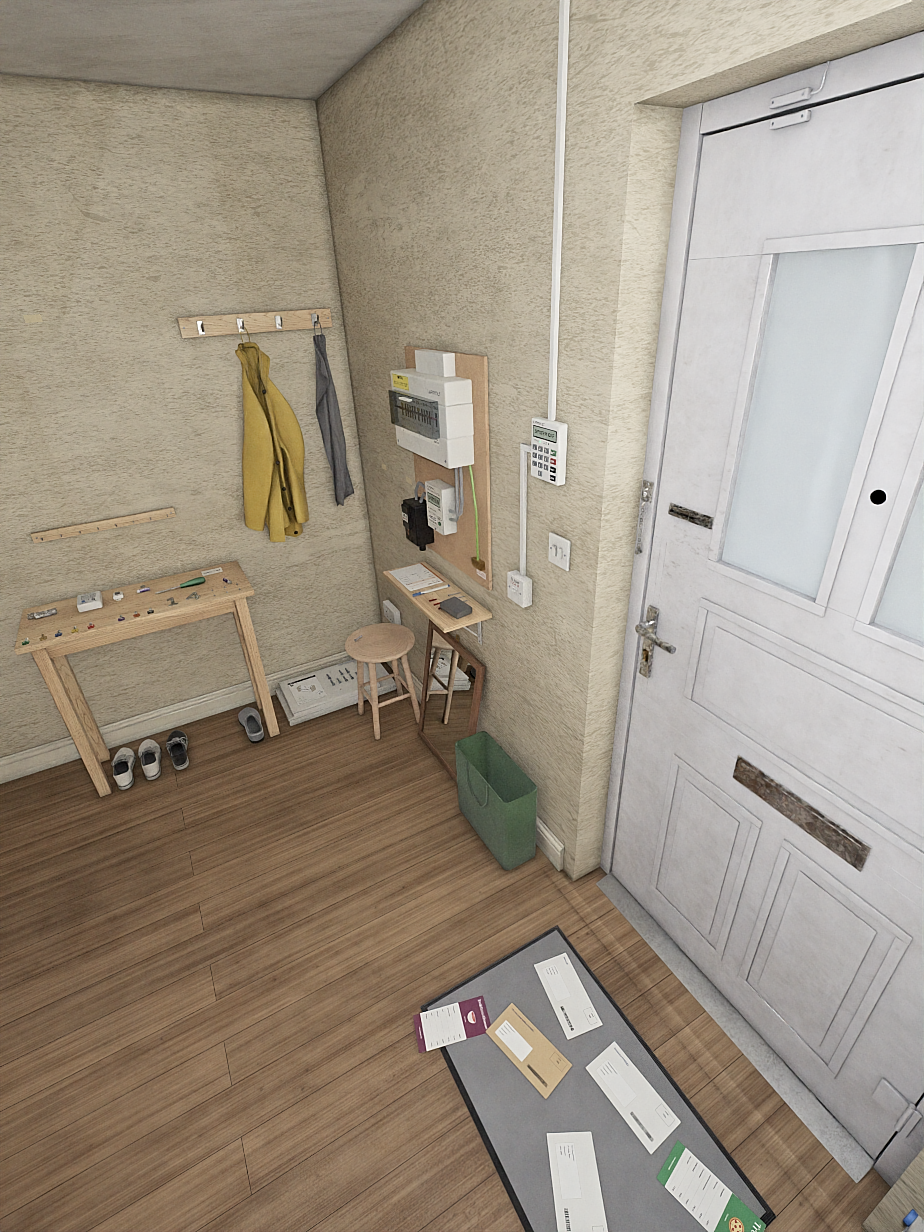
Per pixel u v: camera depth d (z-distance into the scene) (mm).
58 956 1911
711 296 1142
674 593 1442
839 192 908
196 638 2793
